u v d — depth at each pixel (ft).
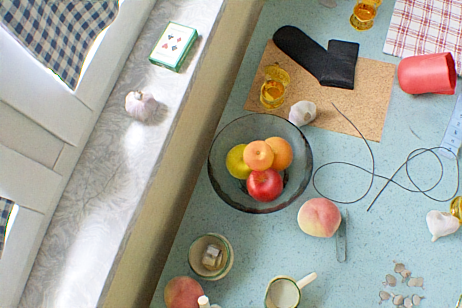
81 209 1.986
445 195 2.357
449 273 2.178
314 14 3.036
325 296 2.271
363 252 2.326
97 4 1.686
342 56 2.804
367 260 2.304
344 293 2.258
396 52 2.751
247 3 2.995
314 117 2.622
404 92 2.664
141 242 2.242
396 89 2.682
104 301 1.867
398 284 2.218
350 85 2.659
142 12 2.201
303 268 2.352
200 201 2.623
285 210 2.502
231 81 3.155
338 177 2.523
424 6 2.881
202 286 2.414
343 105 2.690
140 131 2.099
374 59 2.799
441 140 2.492
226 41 2.751
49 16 1.464
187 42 2.188
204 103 2.651
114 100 2.204
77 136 1.933
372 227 2.371
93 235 1.922
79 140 1.958
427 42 2.758
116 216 1.939
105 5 1.734
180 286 2.214
